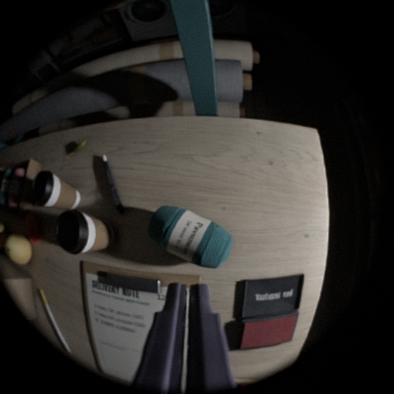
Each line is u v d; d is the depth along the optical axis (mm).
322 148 1162
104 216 328
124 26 1405
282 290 242
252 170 305
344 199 1030
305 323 212
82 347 257
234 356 220
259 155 309
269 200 287
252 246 274
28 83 1995
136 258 298
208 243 224
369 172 876
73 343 261
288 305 231
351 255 903
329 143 1159
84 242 216
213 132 334
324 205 265
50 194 251
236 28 1205
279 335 207
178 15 160
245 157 312
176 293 91
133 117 907
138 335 254
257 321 226
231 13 995
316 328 802
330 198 1061
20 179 342
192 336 55
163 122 358
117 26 1239
